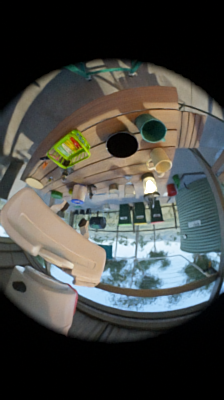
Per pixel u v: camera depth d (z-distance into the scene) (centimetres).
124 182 59.9
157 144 28.0
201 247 93.9
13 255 93.3
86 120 19.4
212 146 48.1
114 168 46.0
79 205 371.5
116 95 10.9
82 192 61.3
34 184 55.6
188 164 106.9
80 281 8.5
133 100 12.1
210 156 66.9
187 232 147.3
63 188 68.1
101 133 25.5
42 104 23.8
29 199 7.6
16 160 81.4
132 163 41.5
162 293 32.2
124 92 9.6
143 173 49.1
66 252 9.4
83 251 11.7
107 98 11.9
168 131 20.5
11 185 74.7
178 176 141.5
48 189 68.5
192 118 18.4
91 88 24.7
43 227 8.2
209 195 103.5
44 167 38.5
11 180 75.4
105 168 46.0
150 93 8.3
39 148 25.9
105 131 24.7
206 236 91.3
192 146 39.6
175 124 16.4
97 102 13.2
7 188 68.5
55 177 51.5
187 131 29.9
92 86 22.7
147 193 43.4
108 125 22.2
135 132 24.4
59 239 9.4
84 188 63.8
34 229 7.0
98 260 13.1
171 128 18.7
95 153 35.4
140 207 304.7
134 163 41.4
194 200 138.3
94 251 13.6
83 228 16.5
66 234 10.8
